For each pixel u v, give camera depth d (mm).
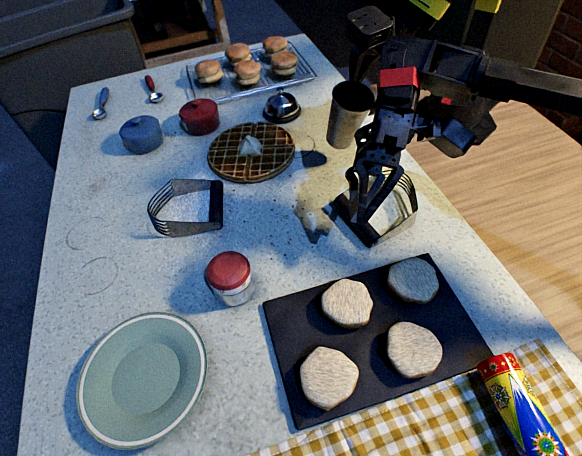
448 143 434
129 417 424
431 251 551
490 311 482
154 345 482
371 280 517
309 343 466
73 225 643
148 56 2765
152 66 2249
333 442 398
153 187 690
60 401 448
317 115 799
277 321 488
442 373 428
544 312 570
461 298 498
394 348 430
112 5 1192
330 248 569
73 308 534
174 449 405
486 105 921
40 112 1101
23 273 1518
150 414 425
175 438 413
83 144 800
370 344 458
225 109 843
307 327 480
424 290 475
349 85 590
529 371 428
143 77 978
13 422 1131
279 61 857
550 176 759
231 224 616
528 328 463
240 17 3115
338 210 618
